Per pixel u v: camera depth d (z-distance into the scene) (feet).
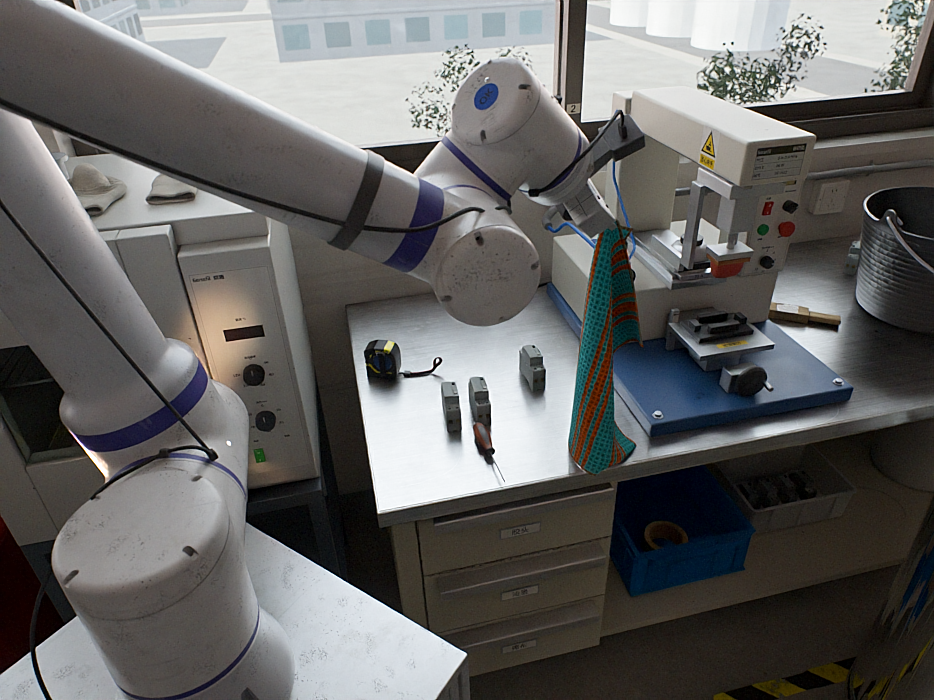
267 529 5.726
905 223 5.040
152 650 2.059
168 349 2.505
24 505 3.626
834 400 3.957
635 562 4.929
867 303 4.795
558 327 4.822
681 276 4.196
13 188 1.959
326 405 5.764
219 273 3.210
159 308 3.231
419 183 1.922
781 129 3.402
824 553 5.410
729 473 6.060
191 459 2.431
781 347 4.328
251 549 3.196
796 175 3.387
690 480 5.873
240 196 1.638
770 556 5.401
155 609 1.980
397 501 3.399
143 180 3.700
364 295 5.305
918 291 4.409
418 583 3.827
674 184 4.757
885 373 4.215
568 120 2.398
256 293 3.308
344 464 6.149
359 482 6.305
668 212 4.865
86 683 2.643
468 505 3.455
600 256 3.179
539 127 2.234
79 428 2.344
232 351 3.441
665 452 3.651
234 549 2.229
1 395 3.390
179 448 2.357
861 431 3.909
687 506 5.838
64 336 2.185
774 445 3.786
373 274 5.230
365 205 1.803
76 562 1.987
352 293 5.272
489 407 3.826
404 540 3.618
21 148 1.971
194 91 1.606
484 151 2.250
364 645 2.747
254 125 1.669
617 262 3.275
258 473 3.886
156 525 2.102
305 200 1.760
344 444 6.029
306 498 4.093
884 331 4.640
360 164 1.813
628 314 3.454
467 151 2.267
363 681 2.615
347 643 2.757
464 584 3.793
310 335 5.376
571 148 2.411
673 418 3.744
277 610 2.902
